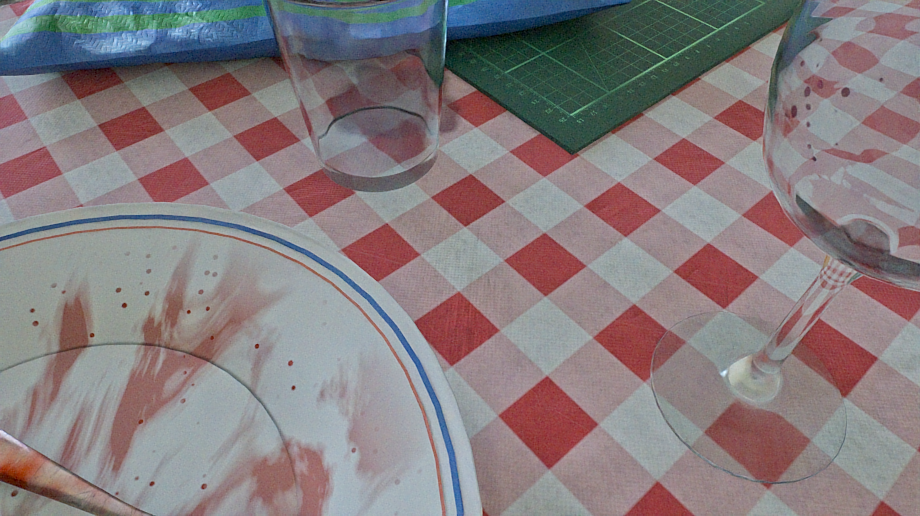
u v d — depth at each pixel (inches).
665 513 7.39
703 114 12.43
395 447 7.16
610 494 7.53
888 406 8.30
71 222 9.21
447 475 6.81
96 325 8.69
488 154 11.62
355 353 7.97
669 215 10.60
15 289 8.71
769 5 15.06
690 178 11.21
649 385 8.49
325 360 8.01
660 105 12.62
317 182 11.11
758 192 10.98
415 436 7.18
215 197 10.85
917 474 7.70
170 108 12.51
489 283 9.63
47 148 11.69
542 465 7.76
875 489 7.58
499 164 11.44
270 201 10.79
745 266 9.87
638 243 10.18
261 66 13.49
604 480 7.64
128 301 8.77
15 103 12.60
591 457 7.83
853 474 7.70
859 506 7.45
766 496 7.52
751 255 10.02
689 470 7.73
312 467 7.40
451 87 13.01
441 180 11.15
